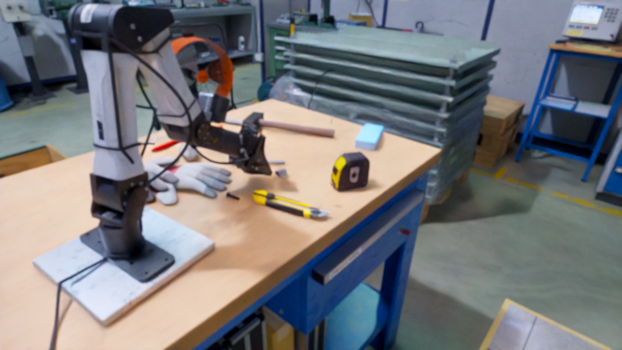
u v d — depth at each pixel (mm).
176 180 873
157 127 3495
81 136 3400
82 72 4635
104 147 576
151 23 563
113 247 628
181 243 693
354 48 2167
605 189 2518
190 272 651
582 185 2784
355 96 2365
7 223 762
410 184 1073
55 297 593
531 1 2985
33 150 2021
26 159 2009
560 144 3219
